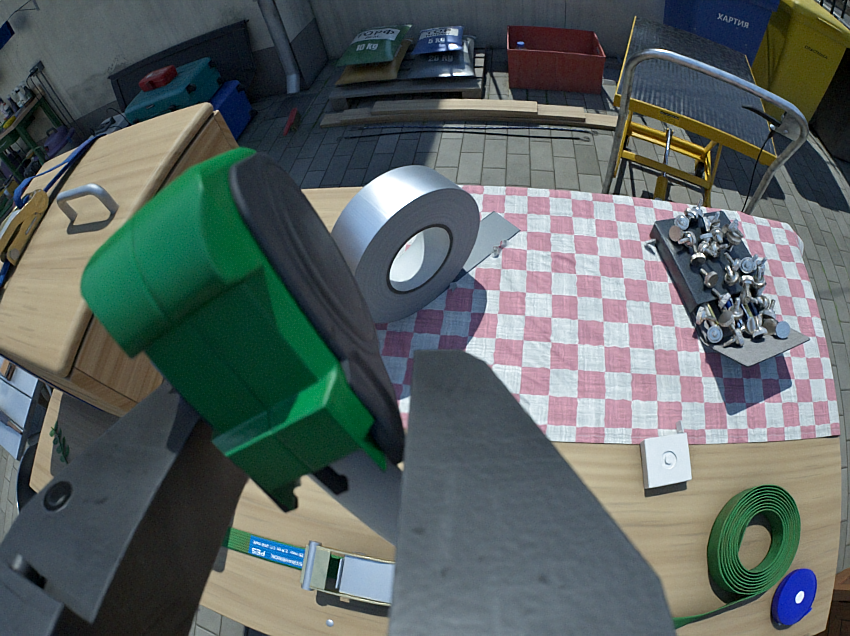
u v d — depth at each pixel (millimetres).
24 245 304
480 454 63
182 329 56
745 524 281
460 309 472
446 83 1862
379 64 1889
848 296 1083
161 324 50
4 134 1912
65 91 2117
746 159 1512
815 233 1255
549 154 1644
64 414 485
